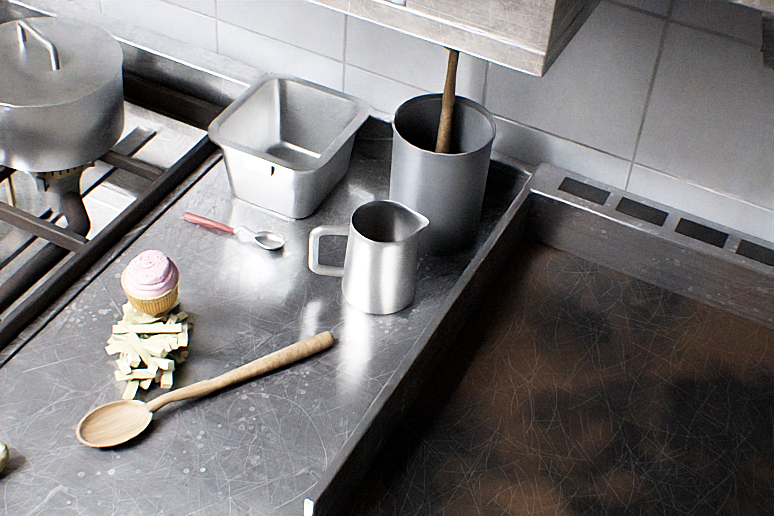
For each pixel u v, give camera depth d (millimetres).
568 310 1421
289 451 1238
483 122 1451
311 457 1234
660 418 1305
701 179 1433
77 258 1404
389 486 1213
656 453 1268
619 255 1465
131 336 1288
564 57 1423
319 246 1477
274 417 1270
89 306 1375
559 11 964
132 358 1276
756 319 1425
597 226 1455
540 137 1508
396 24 1029
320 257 1462
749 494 1235
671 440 1282
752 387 1348
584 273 1472
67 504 1172
